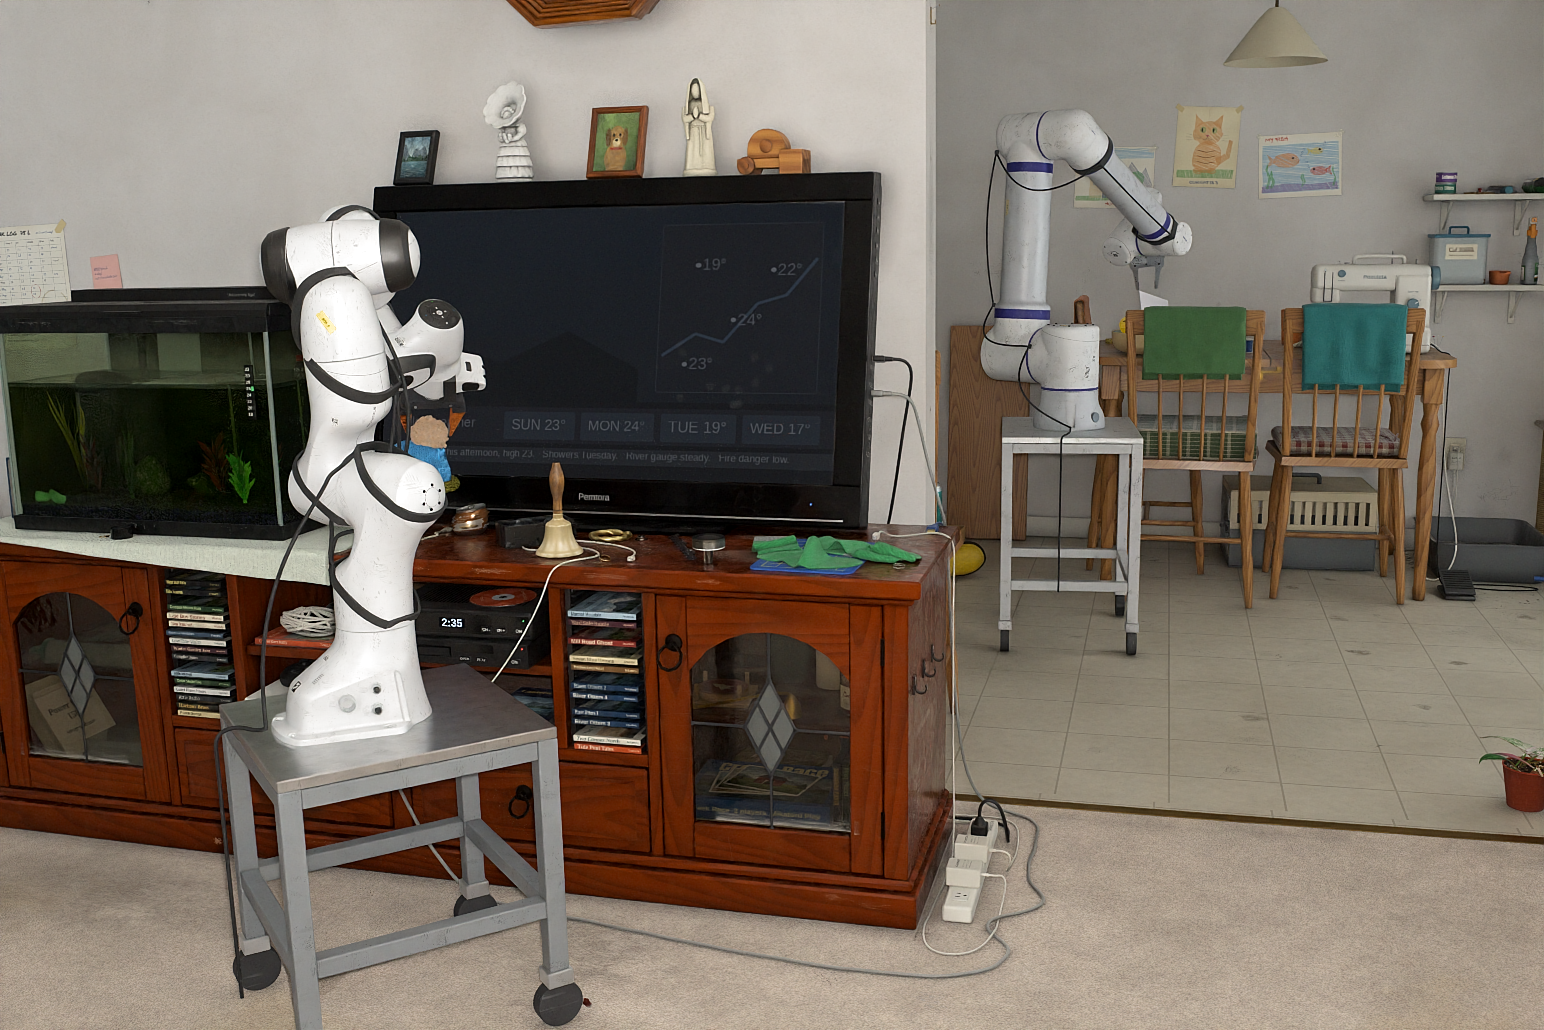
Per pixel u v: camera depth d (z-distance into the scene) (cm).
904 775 236.5
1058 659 390.7
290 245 197.0
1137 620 390.5
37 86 314.2
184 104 305.6
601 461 272.5
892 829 238.8
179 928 243.3
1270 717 340.8
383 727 201.4
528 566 244.1
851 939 237.0
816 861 243.6
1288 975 222.1
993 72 523.0
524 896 254.4
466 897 238.3
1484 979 219.0
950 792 299.0
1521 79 479.2
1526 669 373.1
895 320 275.3
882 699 235.6
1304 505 514.3
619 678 251.1
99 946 237.0
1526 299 491.4
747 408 265.8
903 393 277.5
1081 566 498.5
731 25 272.8
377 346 195.9
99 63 309.1
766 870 245.7
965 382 541.7
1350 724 334.7
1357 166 497.5
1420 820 279.3
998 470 540.9
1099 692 362.0
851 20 266.9
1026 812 287.9
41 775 283.6
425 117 292.0
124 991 222.4
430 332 236.4
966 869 247.3
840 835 242.1
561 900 208.2
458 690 220.8
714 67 275.1
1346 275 449.5
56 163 316.5
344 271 195.6
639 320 272.2
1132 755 318.0
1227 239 513.1
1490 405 500.7
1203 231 514.7
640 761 248.8
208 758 271.0
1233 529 489.6
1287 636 408.3
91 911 249.7
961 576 487.1
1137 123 513.6
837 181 263.5
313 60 296.0
